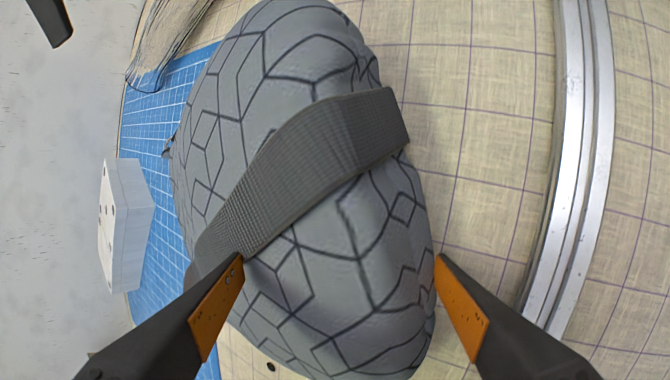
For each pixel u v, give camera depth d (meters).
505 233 0.148
